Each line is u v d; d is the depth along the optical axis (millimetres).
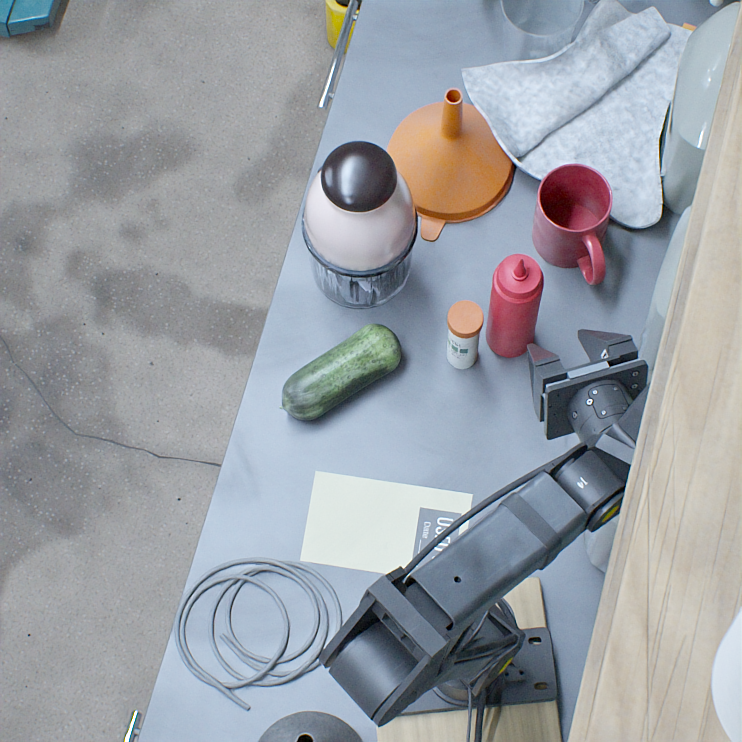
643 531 1376
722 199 1459
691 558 1370
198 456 3300
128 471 3292
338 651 1913
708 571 1367
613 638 1352
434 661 1858
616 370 2082
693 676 1343
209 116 3507
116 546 3250
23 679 3179
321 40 3556
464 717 2247
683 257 1838
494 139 2460
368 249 2281
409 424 2381
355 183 2224
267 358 2410
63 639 3200
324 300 2434
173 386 3341
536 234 2424
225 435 3312
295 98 3518
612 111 2501
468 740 2207
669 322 1817
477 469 2362
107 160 3480
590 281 2412
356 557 2326
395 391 2395
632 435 1999
